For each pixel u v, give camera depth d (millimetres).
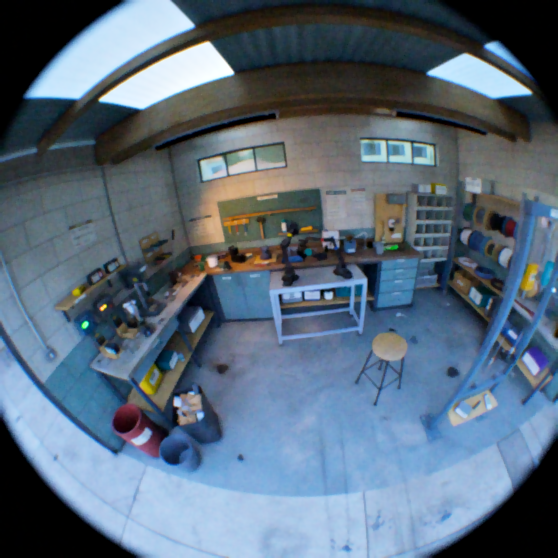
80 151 1112
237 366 2357
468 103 935
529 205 447
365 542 529
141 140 1305
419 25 348
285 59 959
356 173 2716
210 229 3227
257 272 2776
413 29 380
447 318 2474
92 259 1438
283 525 764
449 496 616
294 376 2146
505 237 1577
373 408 1621
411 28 378
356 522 706
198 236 3293
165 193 2671
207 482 1091
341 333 2672
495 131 1131
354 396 1792
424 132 2278
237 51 775
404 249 2713
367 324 2743
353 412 1632
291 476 1157
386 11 344
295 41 729
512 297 623
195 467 1194
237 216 3037
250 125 2490
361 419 1547
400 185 2719
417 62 785
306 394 1911
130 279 1805
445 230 2787
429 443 1125
